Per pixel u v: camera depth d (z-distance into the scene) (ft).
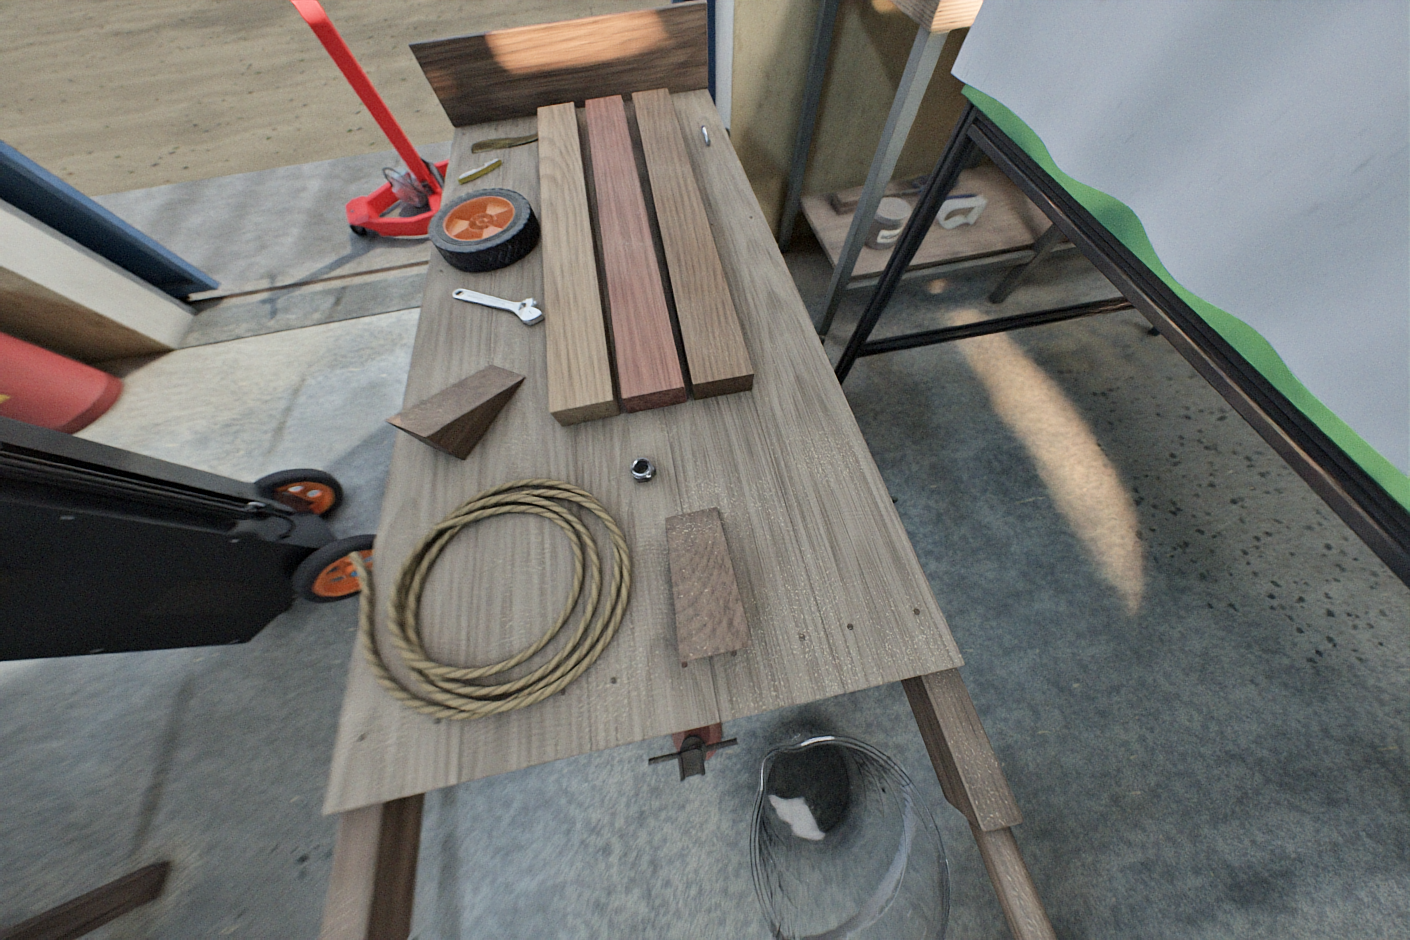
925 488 3.387
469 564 1.381
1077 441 3.519
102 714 2.895
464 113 2.785
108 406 4.214
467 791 2.585
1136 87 1.049
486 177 2.526
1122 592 2.940
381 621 1.307
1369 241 0.765
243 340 4.622
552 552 1.386
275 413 4.102
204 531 2.147
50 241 3.783
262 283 5.087
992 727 2.606
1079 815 2.389
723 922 2.254
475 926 2.295
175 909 2.391
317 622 3.121
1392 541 0.848
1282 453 0.980
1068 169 1.249
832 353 4.111
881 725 2.640
